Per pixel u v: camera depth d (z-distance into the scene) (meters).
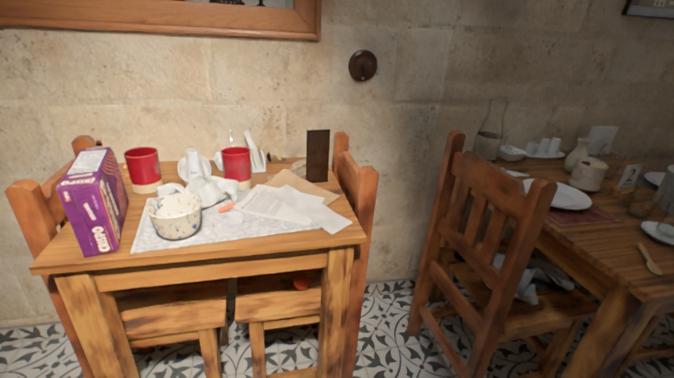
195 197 0.768
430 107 1.285
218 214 0.847
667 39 1.392
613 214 0.993
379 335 1.462
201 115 1.110
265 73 1.096
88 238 0.665
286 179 1.015
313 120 1.204
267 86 1.116
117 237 0.700
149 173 0.908
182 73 1.042
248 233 0.781
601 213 0.986
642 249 0.819
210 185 0.862
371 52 1.133
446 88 1.266
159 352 1.331
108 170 0.733
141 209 0.854
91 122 1.046
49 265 0.656
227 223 0.800
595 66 1.371
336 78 1.156
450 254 1.275
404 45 1.158
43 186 0.758
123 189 0.819
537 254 1.830
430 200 1.489
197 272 0.777
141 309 0.964
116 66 0.994
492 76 1.287
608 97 1.458
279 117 1.172
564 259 0.913
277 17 1.013
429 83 1.240
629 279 0.732
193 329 0.931
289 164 1.164
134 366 0.920
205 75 1.059
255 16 0.998
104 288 0.741
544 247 0.975
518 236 0.824
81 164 0.701
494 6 1.168
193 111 1.099
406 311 1.592
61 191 0.611
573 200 1.035
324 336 0.959
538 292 1.117
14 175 1.064
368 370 1.313
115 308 0.821
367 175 0.841
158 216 0.685
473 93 1.300
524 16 1.208
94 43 0.957
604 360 0.808
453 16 1.151
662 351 1.326
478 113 1.346
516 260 0.841
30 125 1.012
